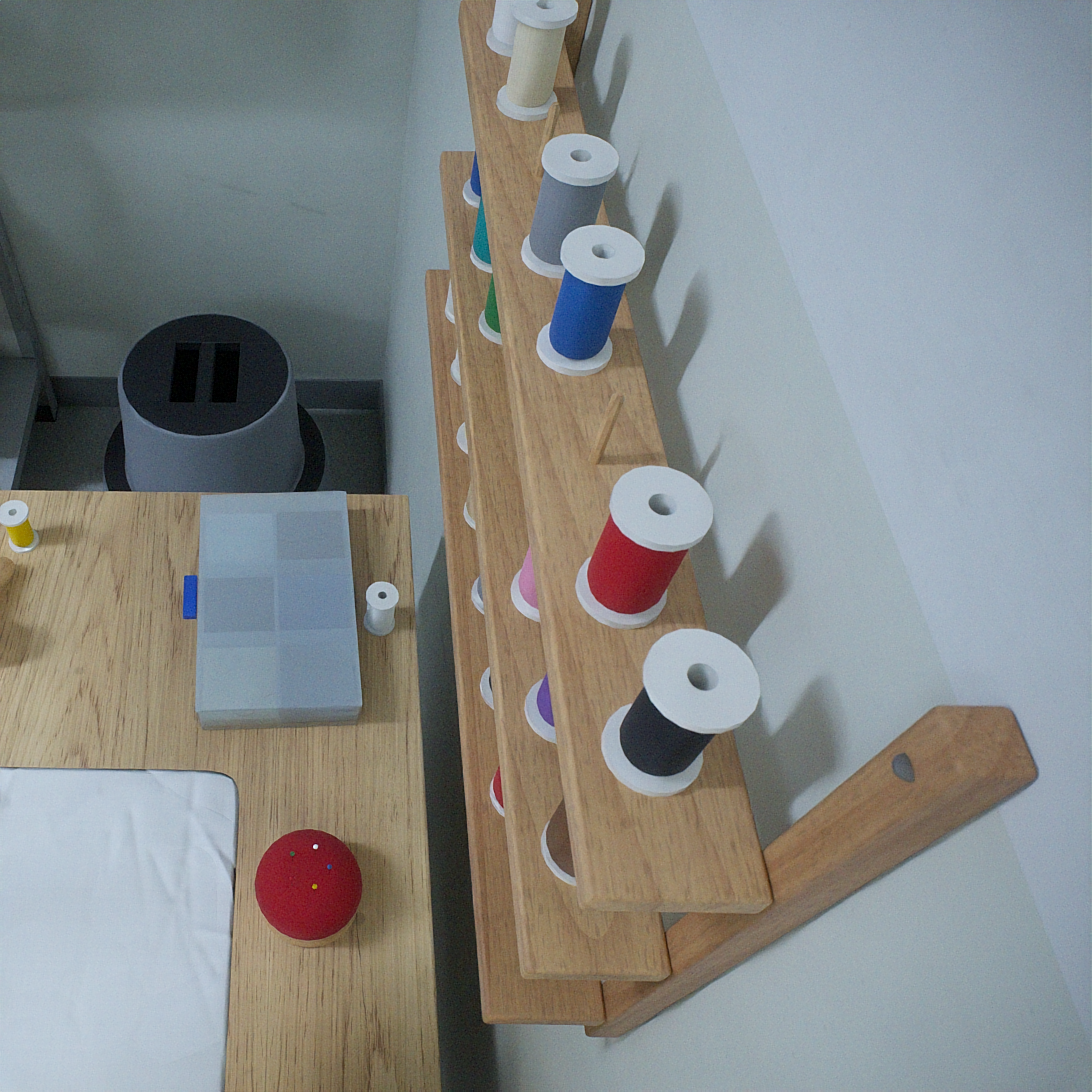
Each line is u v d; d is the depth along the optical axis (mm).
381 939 709
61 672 830
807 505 272
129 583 878
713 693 238
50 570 886
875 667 238
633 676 289
